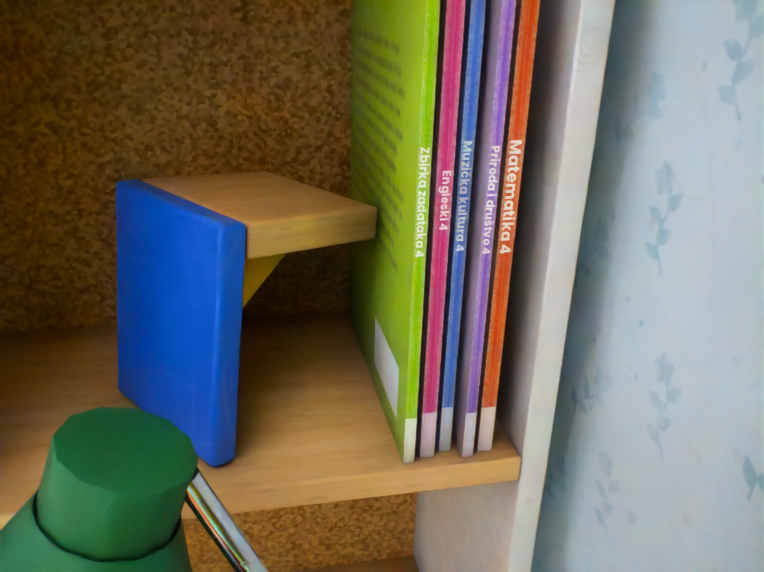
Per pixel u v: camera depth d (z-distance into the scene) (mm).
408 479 431
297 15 524
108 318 588
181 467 269
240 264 388
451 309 406
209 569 715
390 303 443
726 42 311
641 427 397
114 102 522
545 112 383
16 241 548
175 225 404
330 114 558
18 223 543
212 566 714
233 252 383
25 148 523
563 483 500
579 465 474
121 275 461
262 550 719
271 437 455
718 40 316
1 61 497
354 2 505
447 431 441
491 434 443
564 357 488
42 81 507
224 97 537
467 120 363
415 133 360
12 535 264
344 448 447
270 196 450
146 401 465
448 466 434
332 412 483
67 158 531
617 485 427
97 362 535
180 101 531
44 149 525
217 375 402
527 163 410
